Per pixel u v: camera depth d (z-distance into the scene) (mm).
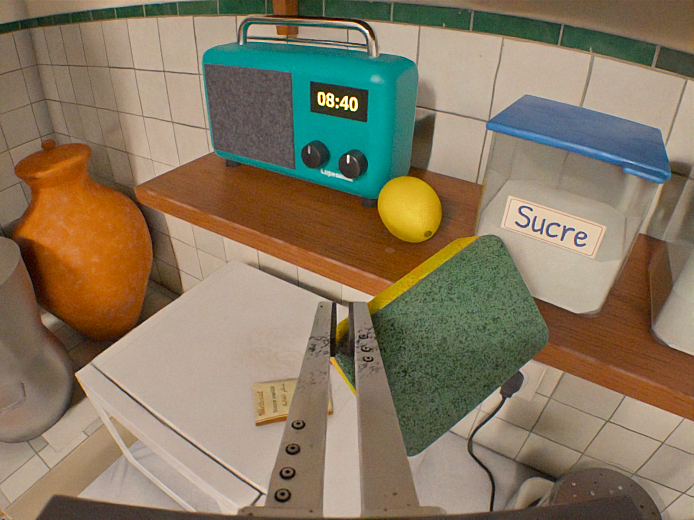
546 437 688
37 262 748
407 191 377
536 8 392
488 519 54
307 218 441
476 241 189
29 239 751
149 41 704
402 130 421
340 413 538
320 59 394
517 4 399
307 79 404
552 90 425
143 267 910
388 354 176
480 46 441
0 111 925
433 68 483
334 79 389
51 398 729
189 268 1029
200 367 591
